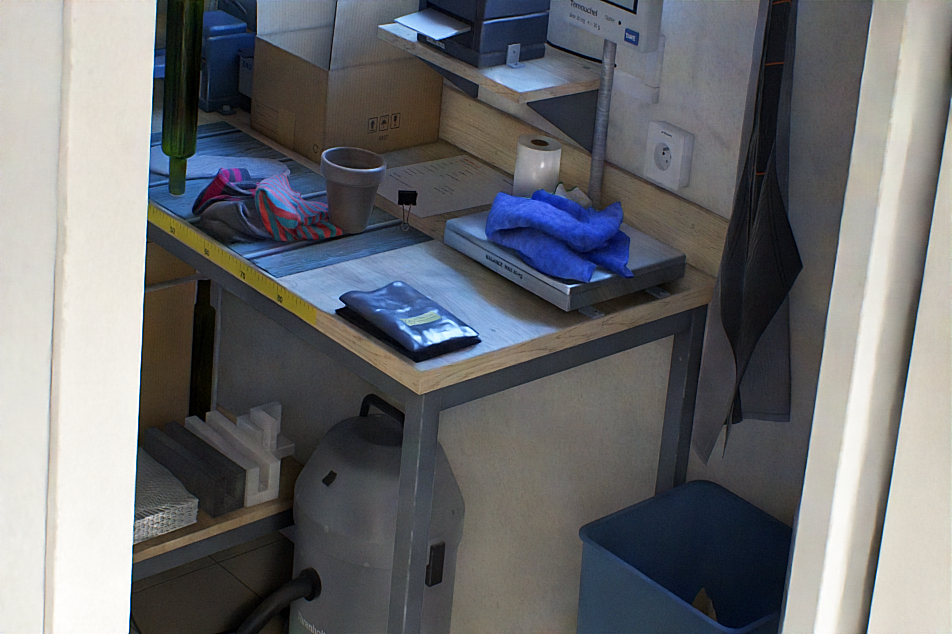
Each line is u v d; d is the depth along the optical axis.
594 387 3.741
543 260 3.212
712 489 3.485
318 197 3.546
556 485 3.851
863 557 1.992
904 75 1.815
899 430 1.920
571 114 3.552
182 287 4.324
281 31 3.826
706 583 3.519
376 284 3.236
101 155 0.999
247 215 3.327
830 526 1.932
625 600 3.211
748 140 3.304
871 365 1.906
